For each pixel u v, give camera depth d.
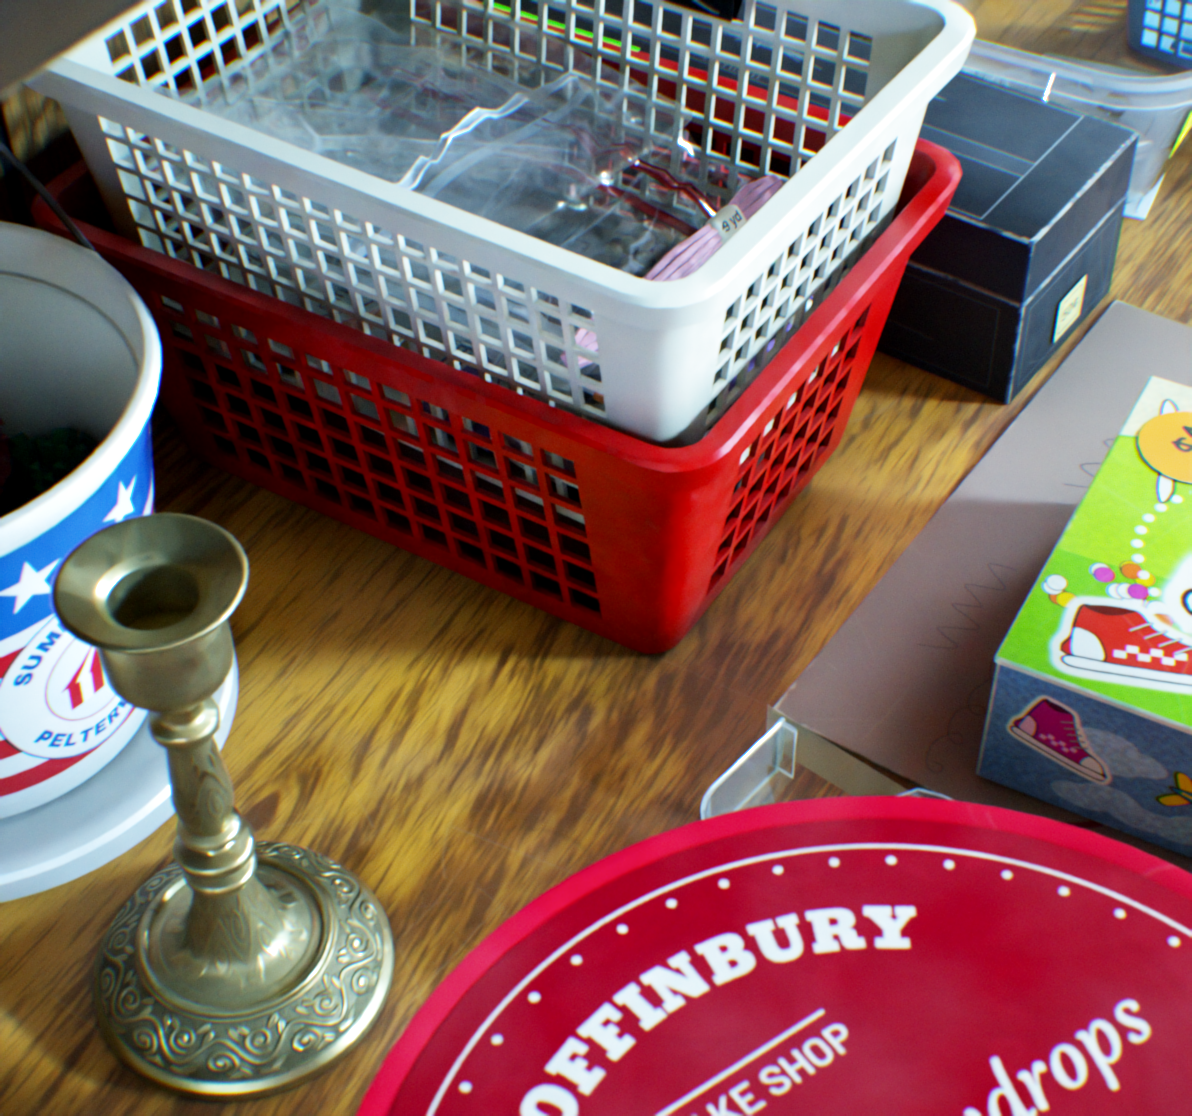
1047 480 0.780
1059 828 0.490
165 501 0.784
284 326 0.669
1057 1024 0.453
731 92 0.737
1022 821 0.492
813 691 0.708
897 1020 0.455
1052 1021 0.454
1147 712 0.617
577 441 0.625
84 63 0.698
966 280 0.786
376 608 0.742
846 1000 0.459
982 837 0.490
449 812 0.676
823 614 0.735
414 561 0.758
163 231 0.707
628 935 0.472
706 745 0.694
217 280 0.683
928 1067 0.447
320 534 0.769
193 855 0.585
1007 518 0.766
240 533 0.771
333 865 0.646
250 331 0.747
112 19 0.297
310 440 0.770
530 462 0.664
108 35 0.703
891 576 0.746
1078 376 0.822
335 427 0.751
